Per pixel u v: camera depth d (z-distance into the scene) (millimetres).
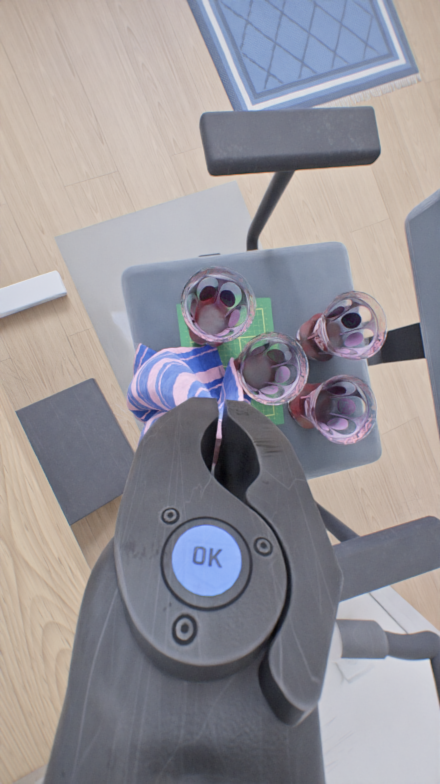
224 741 55
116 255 998
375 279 1162
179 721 57
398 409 1182
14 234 946
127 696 59
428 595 1210
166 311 506
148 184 1015
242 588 69
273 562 75
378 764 568
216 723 57
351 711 661
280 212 1095
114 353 999
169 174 1027
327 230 1127
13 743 298
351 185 1143
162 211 1023
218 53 1048
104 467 942
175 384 255
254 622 63
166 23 1022
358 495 1154
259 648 63
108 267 994
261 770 53
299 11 1098
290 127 352
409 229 445
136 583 67
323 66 1115
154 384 304
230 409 149
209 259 522
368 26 1146
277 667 57
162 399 284
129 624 66
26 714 300
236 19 1058
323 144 360
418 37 1190
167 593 66
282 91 1088
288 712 55
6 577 296
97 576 78
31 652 300
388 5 1160
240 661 60
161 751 53
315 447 553
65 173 970
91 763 53
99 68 986
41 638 302
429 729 585
